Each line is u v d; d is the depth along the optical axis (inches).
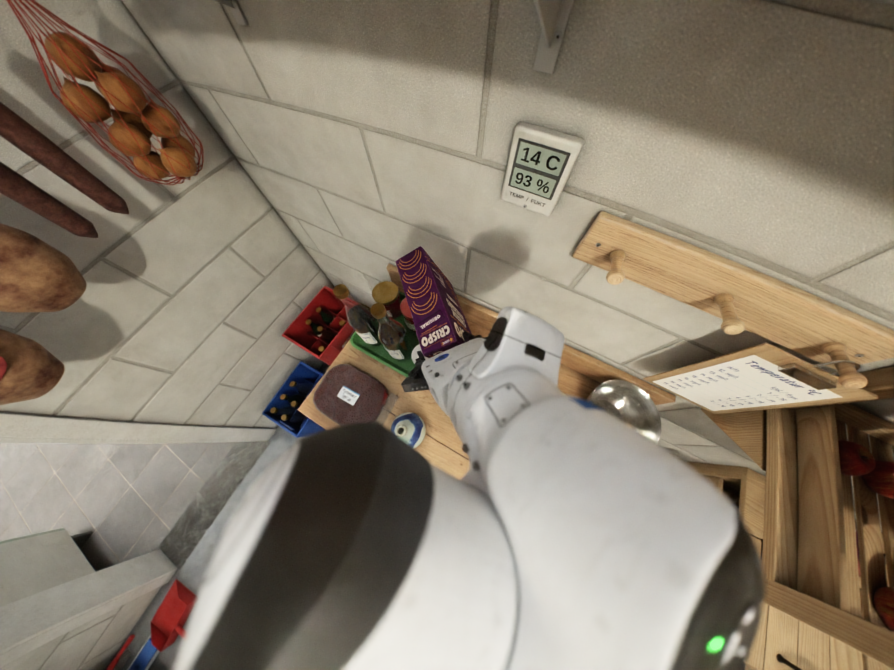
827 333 11.62
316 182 24.85
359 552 2.61
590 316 21.44
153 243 25.18
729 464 31.78
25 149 12.92
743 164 9.02
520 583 3.87
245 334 40.87
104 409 26.71
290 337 48.50
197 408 38.20
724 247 11.88
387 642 2.55
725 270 12.01
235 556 2.55
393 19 10.61
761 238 10.64
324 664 2.17
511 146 12.50
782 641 22.16
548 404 4.98
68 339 21.81
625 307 18.54
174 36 16.93
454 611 3.08
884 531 12.67
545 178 12.81
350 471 3.26
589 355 26.83
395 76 12.76
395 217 23.59
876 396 11.34
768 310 12.41
